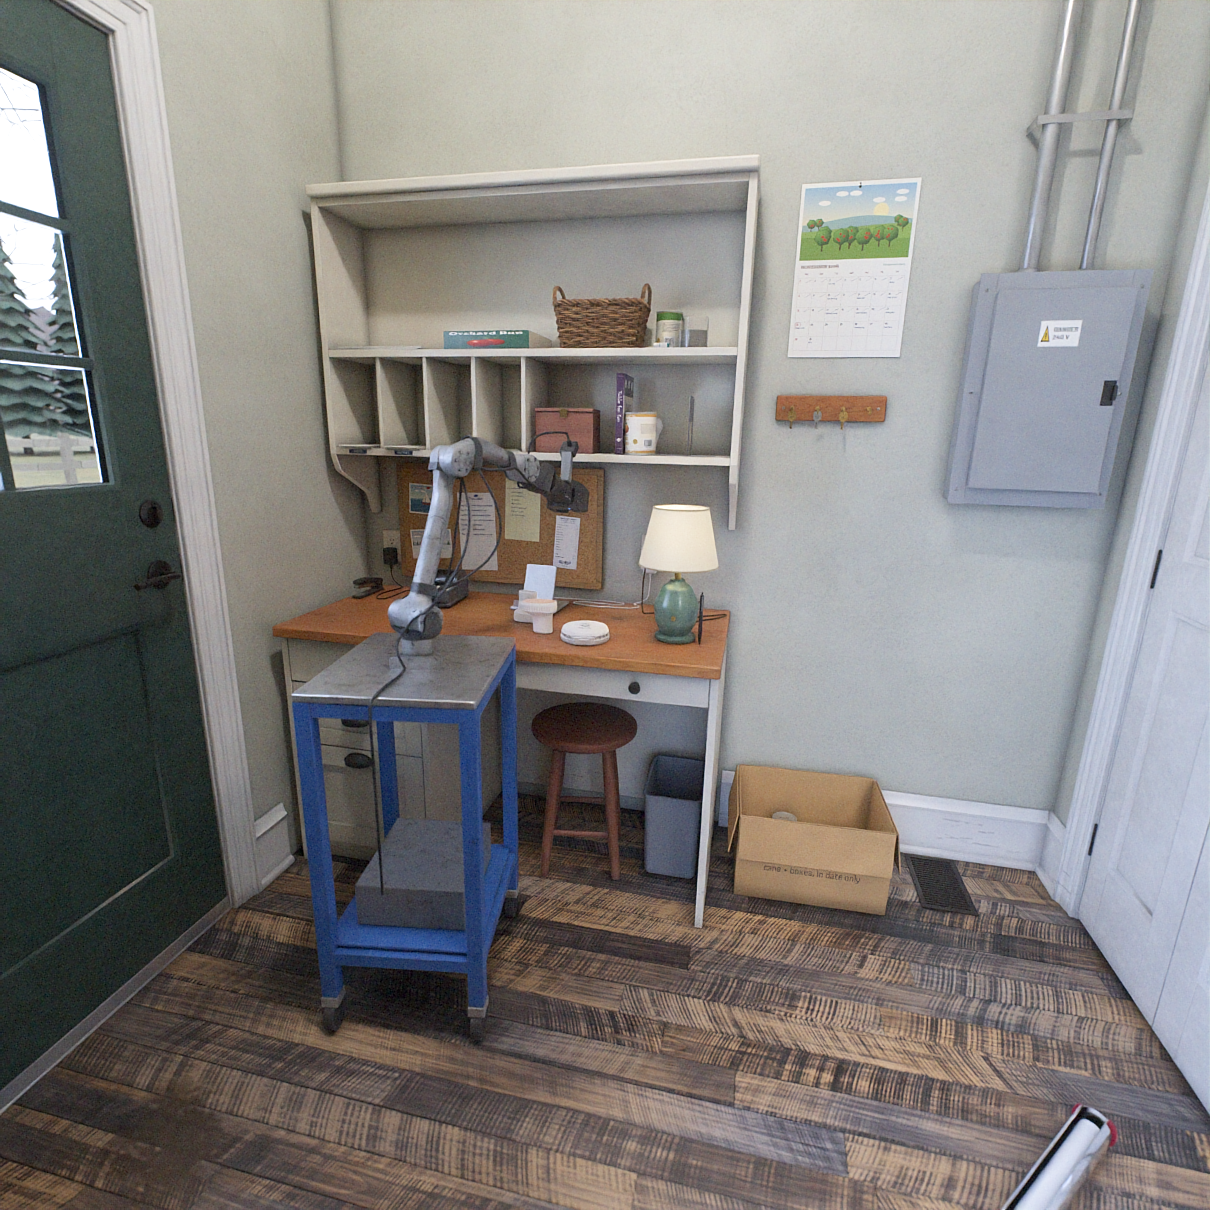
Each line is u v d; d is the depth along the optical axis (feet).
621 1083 4.526
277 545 6.316
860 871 6.041
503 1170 3.977
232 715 5.817
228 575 5.749
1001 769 6.784
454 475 4.753
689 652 5.608
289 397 6.323
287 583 6.493
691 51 5.886
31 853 4.351
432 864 5.095
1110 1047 4.873
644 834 6.646
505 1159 4.038
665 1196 3.859
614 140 6.191
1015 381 5.592
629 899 6.321
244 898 6.165
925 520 6.380
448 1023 4.957
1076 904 6.171
